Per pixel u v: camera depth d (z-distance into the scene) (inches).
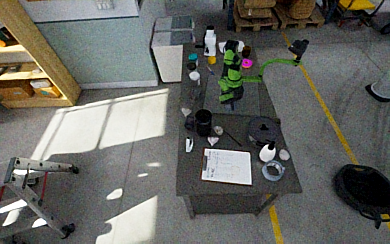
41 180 83.31
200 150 49.57
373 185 73.32
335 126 91.34
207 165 46.73
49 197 78.60
